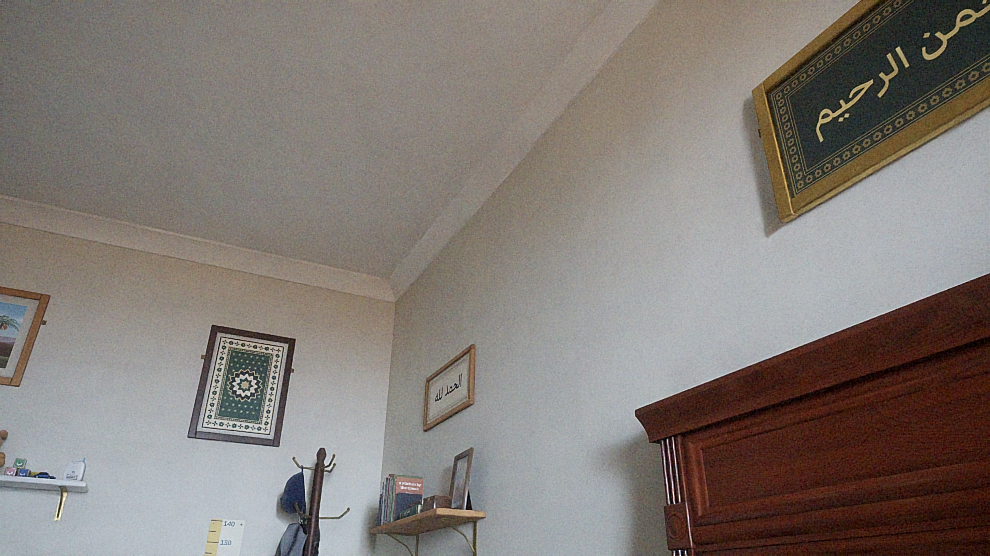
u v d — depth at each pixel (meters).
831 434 1.161
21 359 3.086
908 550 0.994
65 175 3.119
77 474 2.917
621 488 1.739
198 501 3.201
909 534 0.991
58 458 3.017
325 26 2.302
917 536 0.980
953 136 1.130
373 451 3.687
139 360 3.335
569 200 2.336
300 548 2.941
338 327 3.891
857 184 1.282
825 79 1.393
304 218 3.443
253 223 3.493
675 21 1.969
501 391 2.508
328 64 2.463
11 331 3.124
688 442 1.454
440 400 3.035
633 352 1.815
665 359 1.688
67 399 3.126
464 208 3.235
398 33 2.327
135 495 3.094
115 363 3.280
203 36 2.348
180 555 3.078
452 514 2.346
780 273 1.408
